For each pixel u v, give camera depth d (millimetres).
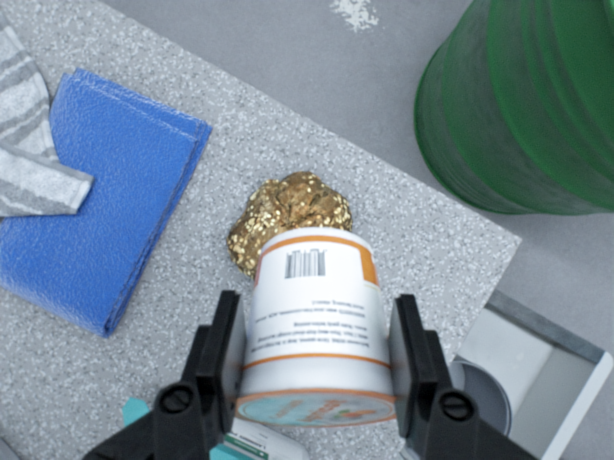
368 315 167
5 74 426
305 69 1329
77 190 399
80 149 410
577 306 1339
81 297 405
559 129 630
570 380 1151
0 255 407
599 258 1334
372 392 145
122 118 407
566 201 839
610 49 475
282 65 1329
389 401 155
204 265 433
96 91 407
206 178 431
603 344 1341
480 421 123
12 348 438
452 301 431
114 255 411
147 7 1329
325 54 1327
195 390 124
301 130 429
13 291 414
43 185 399
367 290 174
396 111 1329
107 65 429
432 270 431
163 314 435
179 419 117
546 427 1143
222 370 129
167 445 111
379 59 1325
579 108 569
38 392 439
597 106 537
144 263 429
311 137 429
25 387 439
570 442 1351
